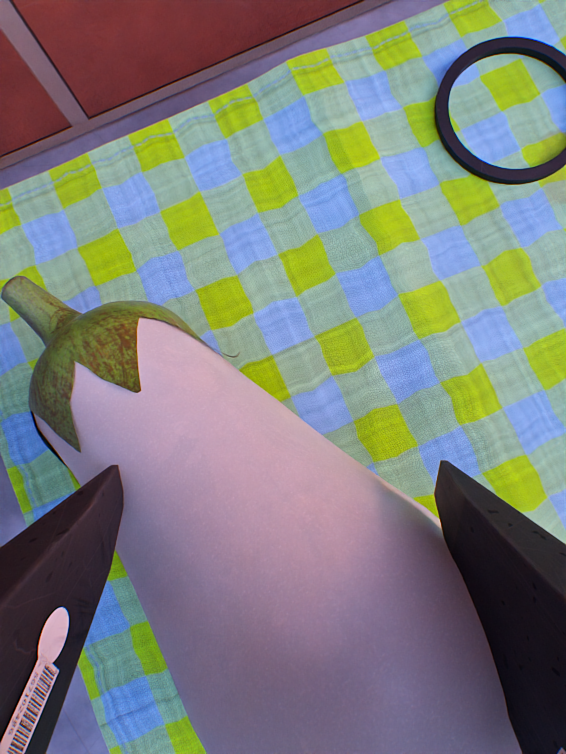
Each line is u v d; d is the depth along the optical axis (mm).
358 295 170
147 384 118
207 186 177
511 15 180
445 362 163
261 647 91
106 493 102
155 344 125
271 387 168
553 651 74
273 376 169
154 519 108
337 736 84
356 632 89
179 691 109
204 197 176
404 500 116
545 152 174
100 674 160
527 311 169
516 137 175
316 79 176
